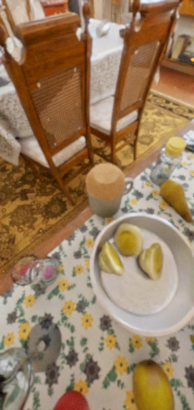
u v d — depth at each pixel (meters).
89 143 0.980
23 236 1.133
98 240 0.270
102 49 1.063
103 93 1.165
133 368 0.233
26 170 1.482
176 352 0.242
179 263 0.297
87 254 0.323
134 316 0.256
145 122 1.877
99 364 0.236
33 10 0.876
